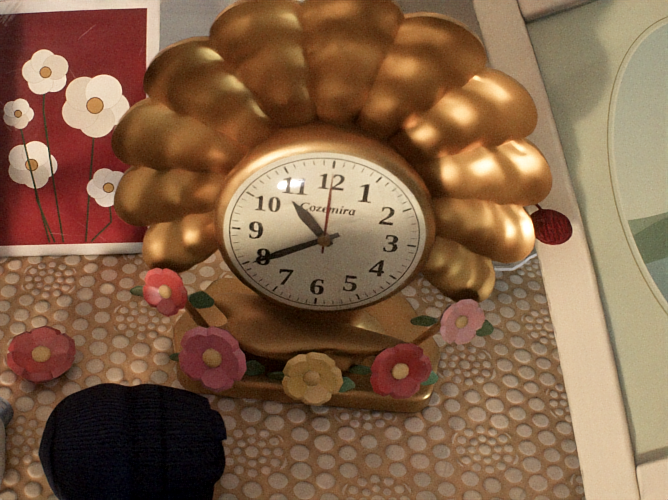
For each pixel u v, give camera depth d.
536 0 0.464
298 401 0.423
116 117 0.454
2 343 0.429
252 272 0.387
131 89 0.448
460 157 0.368
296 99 0.352
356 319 0.433
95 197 0.473
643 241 0.407
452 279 0.401
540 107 0.445
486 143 0.360
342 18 0.315
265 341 0.407
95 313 0.456
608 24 0.449
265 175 0.353
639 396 0.386
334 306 0.399
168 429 0.342
